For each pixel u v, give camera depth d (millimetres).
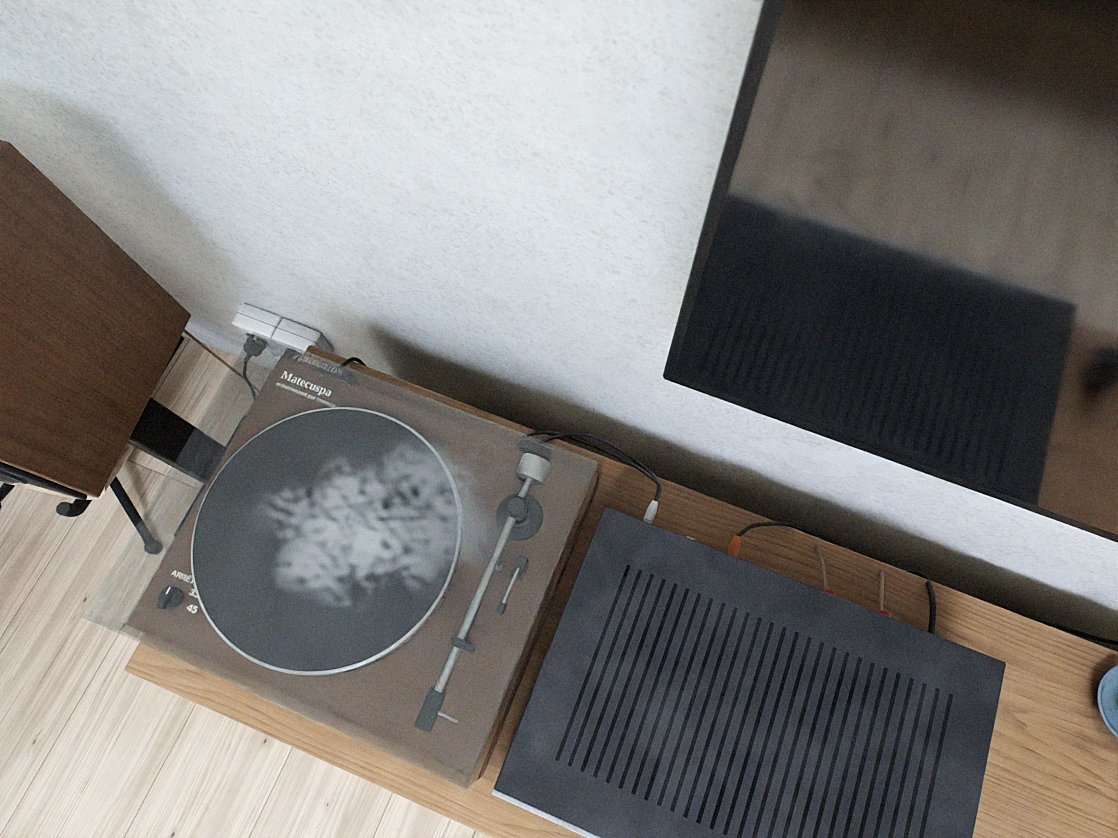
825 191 362
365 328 1136
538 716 755
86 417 817
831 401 554
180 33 629
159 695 1363
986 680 765
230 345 1518
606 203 614
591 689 763
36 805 1306
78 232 743
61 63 754
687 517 941
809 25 286
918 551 1091
